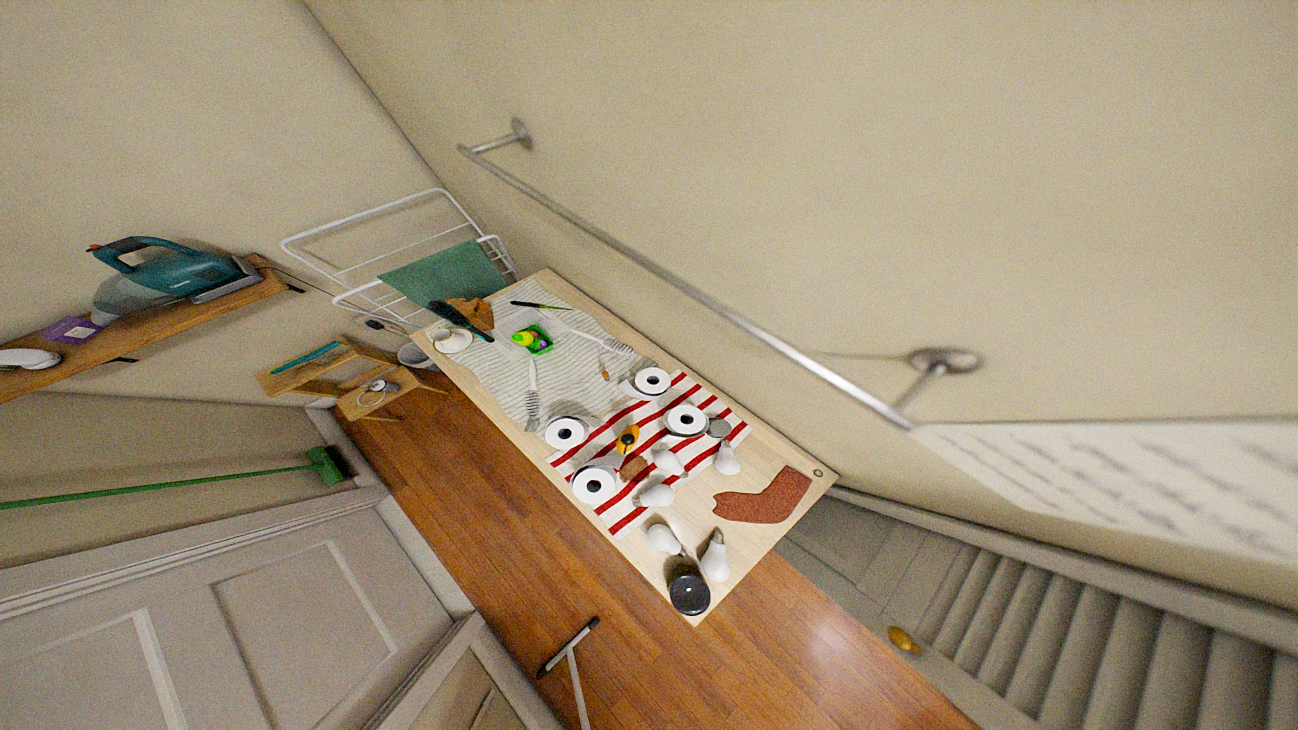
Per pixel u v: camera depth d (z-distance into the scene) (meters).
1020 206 0.147
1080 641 0.309
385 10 0.386
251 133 0.634
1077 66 0.110
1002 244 0.163
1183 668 0.261
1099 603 0.322
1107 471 0.223
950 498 0.404
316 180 0.760
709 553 0.523
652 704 1.023
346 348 1.122
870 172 0.177
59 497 0.618
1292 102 0.092
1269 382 0.139
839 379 0.228
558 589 1.169
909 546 0.513
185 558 0.731
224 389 1.086
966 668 0.351
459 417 1.486
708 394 0.692
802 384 0.428
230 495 0.884
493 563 1.206
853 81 0.152
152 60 0.505
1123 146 0.116
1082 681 0.291
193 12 0.492
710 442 0.642
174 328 0.694
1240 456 0.165
